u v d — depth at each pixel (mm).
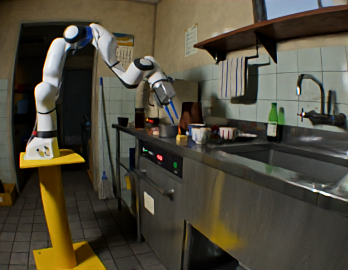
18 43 1900
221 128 1010
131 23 2459
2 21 1692
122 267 1248
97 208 2107
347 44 686
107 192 2312
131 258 1359
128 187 2390
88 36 965
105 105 2483
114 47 1046
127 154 2687
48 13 1965
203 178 758
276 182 470
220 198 677
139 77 1082
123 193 1985
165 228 1128
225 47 1375
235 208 614
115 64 1099
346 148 744
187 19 1915
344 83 744
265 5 1180
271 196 496
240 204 596
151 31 2592
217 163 670
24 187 2377
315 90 902
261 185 513
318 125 905
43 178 1018
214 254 1083
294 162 913
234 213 617
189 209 846
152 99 1669
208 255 1063
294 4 980
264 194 517
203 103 1779
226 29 1214
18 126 4800
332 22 639
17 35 1833
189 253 918
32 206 1916
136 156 1465
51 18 1999
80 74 5434
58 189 1067
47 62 958
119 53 2460
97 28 982
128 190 2069
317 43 844
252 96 1306
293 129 1024
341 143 769
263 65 1198
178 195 988
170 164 1046
